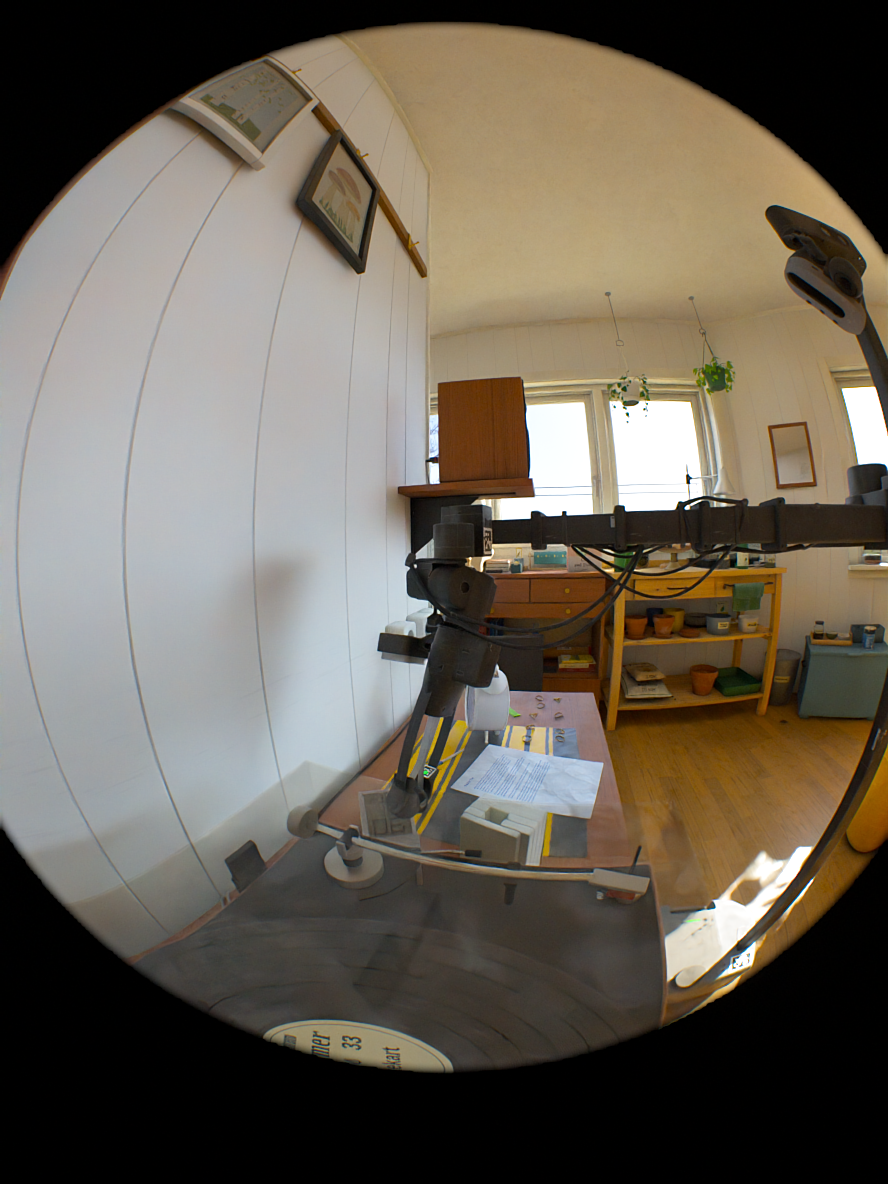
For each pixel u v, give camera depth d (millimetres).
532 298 1927
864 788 144
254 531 365
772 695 1425
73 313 123
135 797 173
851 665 952
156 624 238
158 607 242
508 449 709
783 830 542
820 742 880
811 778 700
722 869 531
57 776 106
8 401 89
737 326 1659
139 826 163
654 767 1206
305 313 423
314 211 356
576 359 2130
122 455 205
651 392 2088
